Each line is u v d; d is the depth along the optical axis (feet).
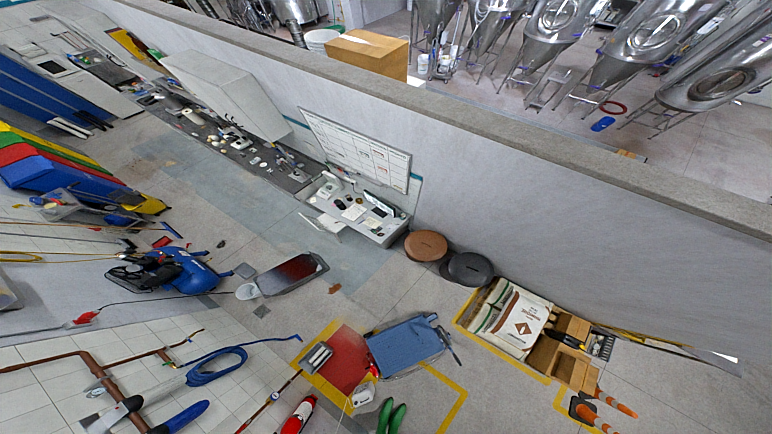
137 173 11.264
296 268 7.687
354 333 7.643
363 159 5.182
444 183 4.186
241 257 9.021
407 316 7.909
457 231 6.316
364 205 7.538
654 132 12.738
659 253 2.799
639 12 8.722
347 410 6.623
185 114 8.284
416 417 6.541
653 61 9.635
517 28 19.542
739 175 11.132
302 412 5.234
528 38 11.122
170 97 8.543
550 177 2.642
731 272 2.464
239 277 8.615
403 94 2.870
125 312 5.558
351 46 3.747
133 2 4.455
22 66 10.007
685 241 2.424
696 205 2.009
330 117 4.273
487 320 7.015
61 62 10.615
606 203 2.540
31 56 10.148
